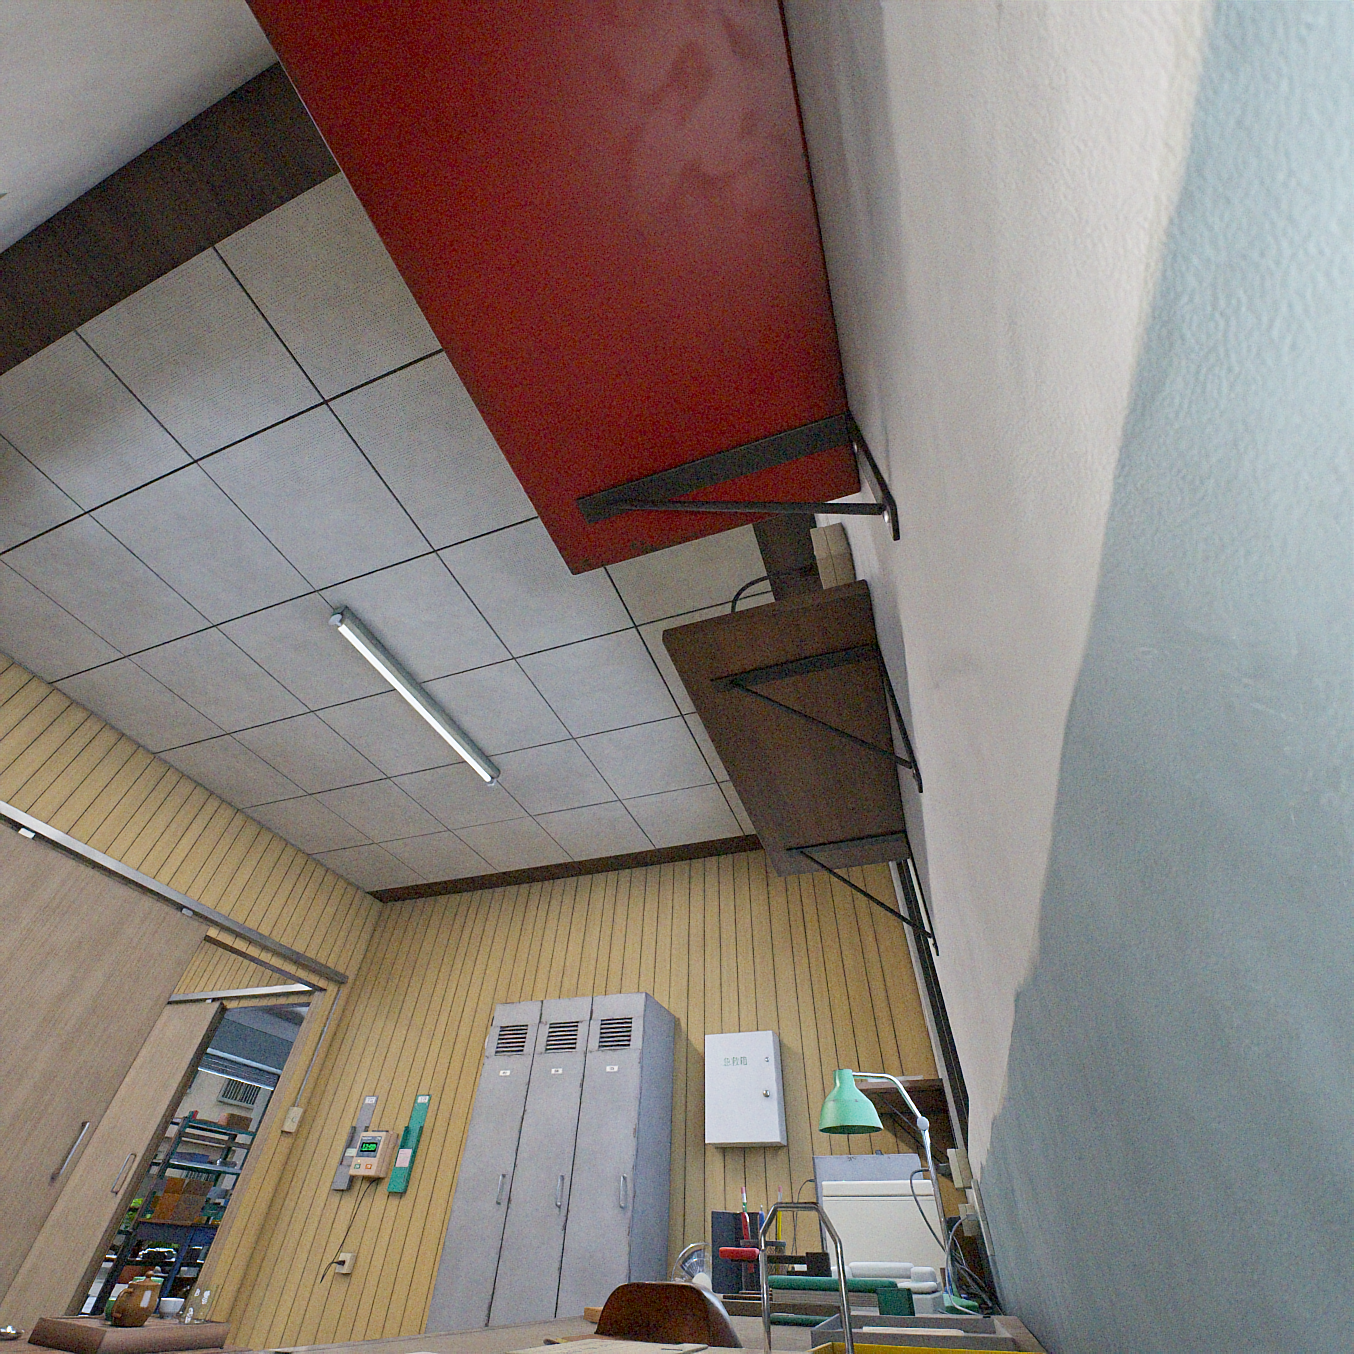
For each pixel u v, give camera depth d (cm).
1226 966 9.9
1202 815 9.7
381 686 281.5
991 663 21.0
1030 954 25.1
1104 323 9.2
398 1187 310.4
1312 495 6.2
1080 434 10.9
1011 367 13.2
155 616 253.6
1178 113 6.6
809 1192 256.6
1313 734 6.9
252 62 125.7
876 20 16.1
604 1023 308.7
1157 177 7.2
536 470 47.9
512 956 389.3
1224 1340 12.8
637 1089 267.7
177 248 158.3
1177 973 11.8
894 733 74.3
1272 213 5.8
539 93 32.0
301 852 401.5
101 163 136.8
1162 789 10.9
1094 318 9.5
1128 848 12.9
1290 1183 9.2
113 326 171.7
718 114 32.4
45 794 276.8
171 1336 147.1
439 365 178.6
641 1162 253.6
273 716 299.7
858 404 38.5
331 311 168.7
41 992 255.1
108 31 88.7
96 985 274.7
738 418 44.5
